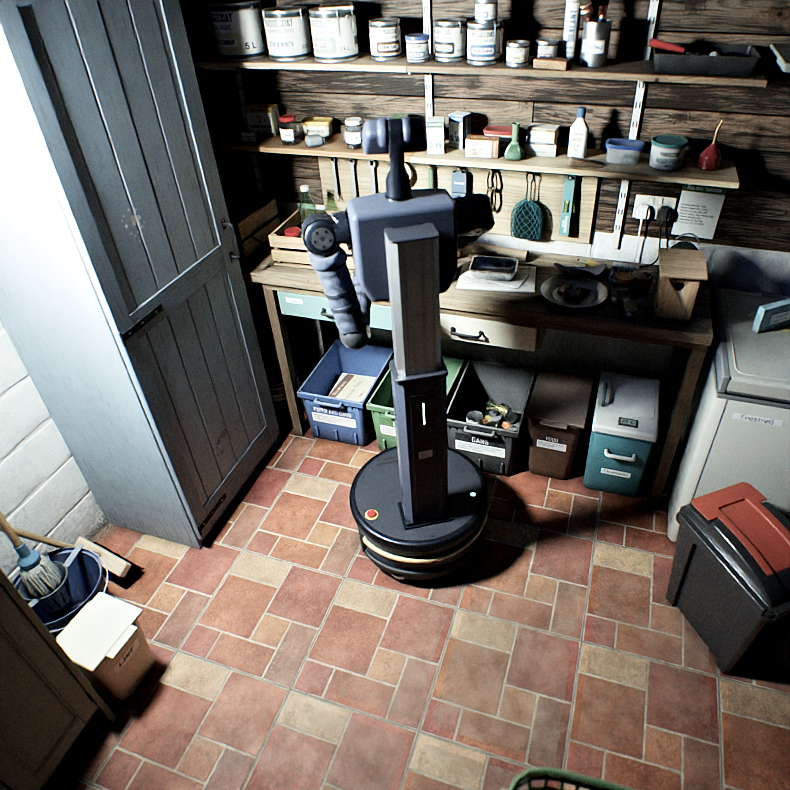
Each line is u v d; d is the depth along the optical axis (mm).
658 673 2013
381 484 2363
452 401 2699
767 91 1947
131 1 1645
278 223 2667
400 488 2344
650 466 2750
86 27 1526
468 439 2646
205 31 2402
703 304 2144
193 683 2038
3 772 1547
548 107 2187
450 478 2376
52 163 1499
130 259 1818
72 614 1962
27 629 1556
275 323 2586
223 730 1916
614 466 2531
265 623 2206
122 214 1758
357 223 1595
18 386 2082
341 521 2564
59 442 2287
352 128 2363
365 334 1871
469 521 2209
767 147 2044
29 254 1722
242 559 2428
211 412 2351
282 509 2625
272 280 2424
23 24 1365
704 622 2053
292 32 2111
